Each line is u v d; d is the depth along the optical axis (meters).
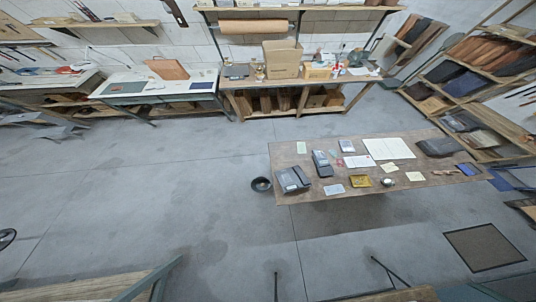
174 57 1.578
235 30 1.269
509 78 1.568
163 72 1.451
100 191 1.537
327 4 1.159
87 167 1.706
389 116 2.358
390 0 1.160
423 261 1.224
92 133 2.027
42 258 1.194
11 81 1.399
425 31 2.255
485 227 1.386
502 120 1.691
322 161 0.806
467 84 1.798
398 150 0.911
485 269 1.198
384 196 1.556
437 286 1.132
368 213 1.449
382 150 0.908
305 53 1.690
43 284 1.101
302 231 1.344
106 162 1.751
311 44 1.608
